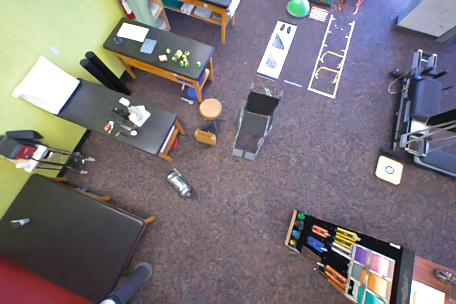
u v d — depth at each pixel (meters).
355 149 2.835
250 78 3.163
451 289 1.412
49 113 2.192
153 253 2.440
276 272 2.388
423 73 2.654
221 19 3.065
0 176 1.958
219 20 3.077
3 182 2.006
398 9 3.595
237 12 3.555
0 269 2.024
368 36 3.416
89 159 2.657
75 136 2.656
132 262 2.411
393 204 2.621
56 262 1.975
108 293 1.903
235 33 3.419
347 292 1.267
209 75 3.004
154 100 3.042
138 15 2.621
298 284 2.354
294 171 2.740
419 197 2.648
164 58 2.286
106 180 2.691
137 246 2.461
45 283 2.074
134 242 2.035
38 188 2.179
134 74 3.070
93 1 2.187
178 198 2.628
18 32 1.668
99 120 2.123
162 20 3.196
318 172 2.737
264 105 2.257
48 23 1.853
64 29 2.009
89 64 2.167
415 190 2.674
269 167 2.754
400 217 2.575
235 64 3.238
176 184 2.359
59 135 2.417
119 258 1.988
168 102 3.033
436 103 2.513
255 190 2.663
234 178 2.708
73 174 2.712
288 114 2.986
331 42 3.375
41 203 2.134
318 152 2.819
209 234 2.505
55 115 2.153
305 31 3.440
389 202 2.628
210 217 2.563
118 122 2.118
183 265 2.404
